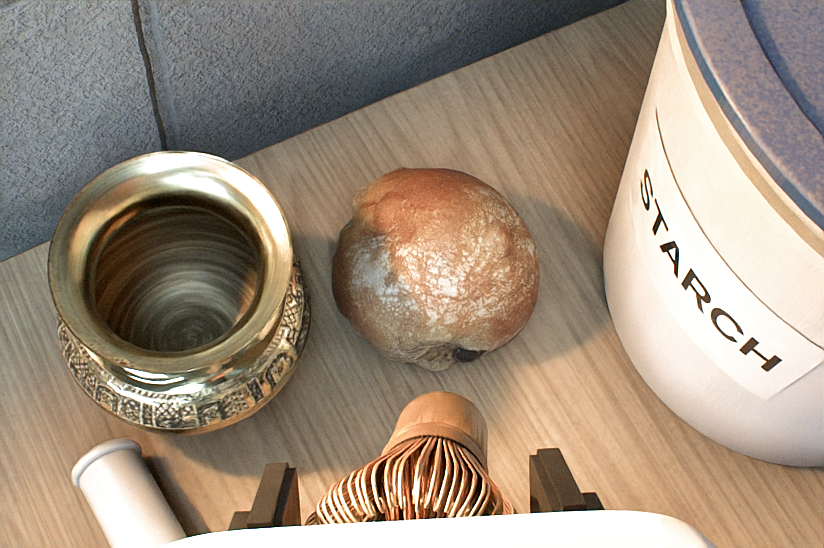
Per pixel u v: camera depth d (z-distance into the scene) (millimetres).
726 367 433
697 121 357
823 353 369
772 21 325
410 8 615
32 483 476
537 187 566
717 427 492
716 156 351
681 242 406
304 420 501
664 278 437
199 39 540
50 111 526
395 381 513
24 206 584
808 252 321
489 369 520
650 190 425
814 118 310
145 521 441
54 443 485
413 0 609
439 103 584
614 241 508
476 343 497
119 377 432
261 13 548
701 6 321
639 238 454
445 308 478
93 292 431
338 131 571
